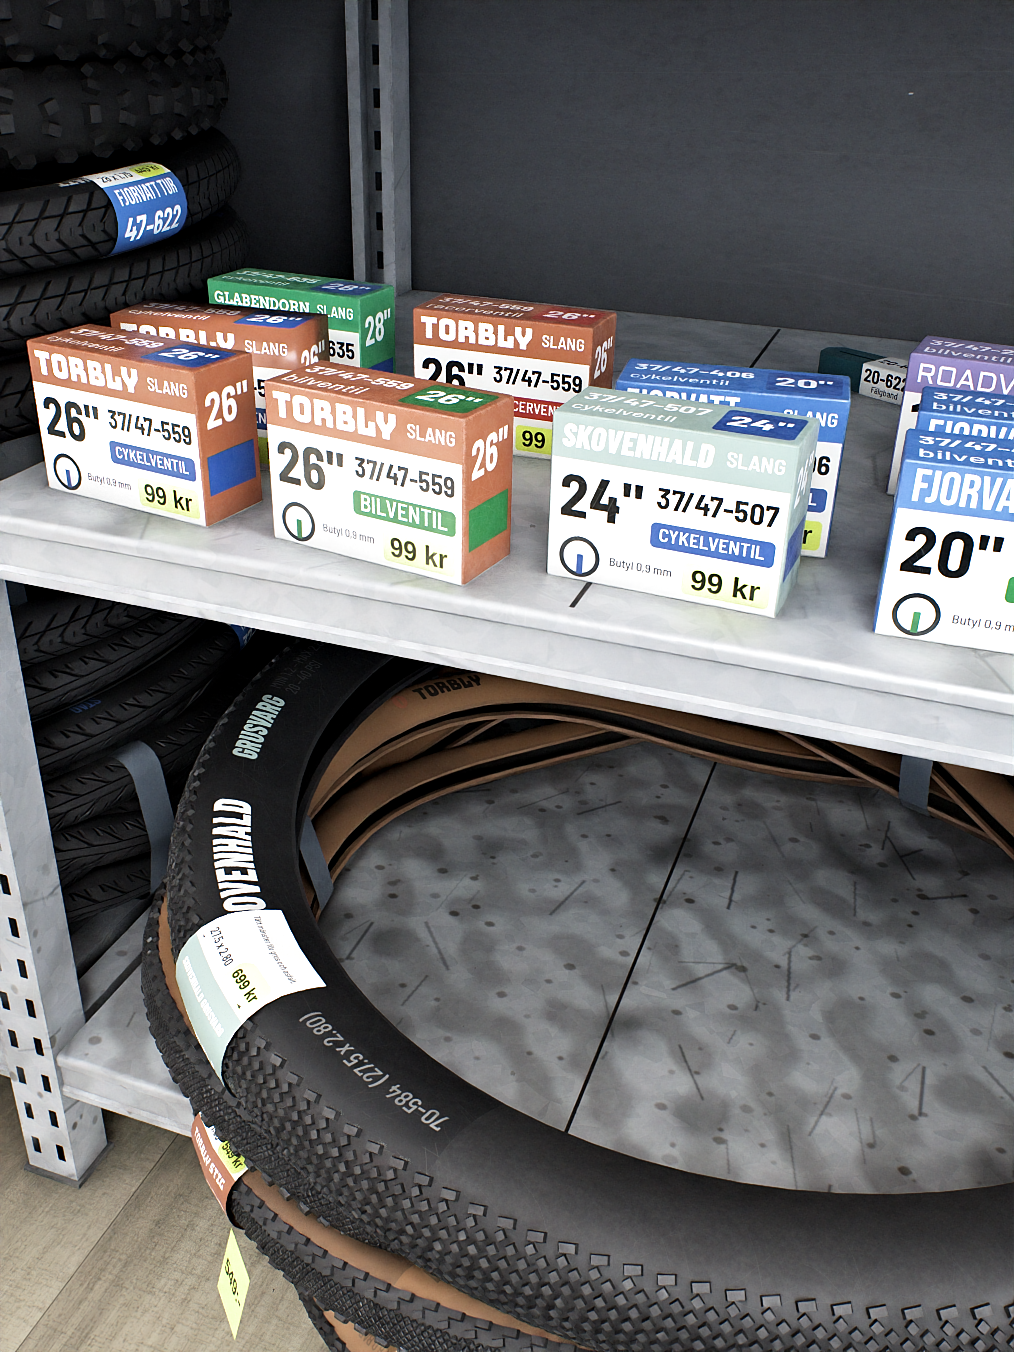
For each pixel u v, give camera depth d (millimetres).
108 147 743
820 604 563
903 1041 852
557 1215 507
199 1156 683
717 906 973
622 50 991
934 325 1003
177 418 602
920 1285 482
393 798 995
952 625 525
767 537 533
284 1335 783
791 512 526
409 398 557
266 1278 817
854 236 994
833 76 949
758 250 1023
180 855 705
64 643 793
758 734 1107
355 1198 541
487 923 948
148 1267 822
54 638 786
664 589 563
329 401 563
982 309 986
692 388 585
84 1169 881
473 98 1046
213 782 747
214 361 603
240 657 1013
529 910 963
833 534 637
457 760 1059
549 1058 830
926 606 525
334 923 944
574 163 1042
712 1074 821
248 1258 829
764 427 532
